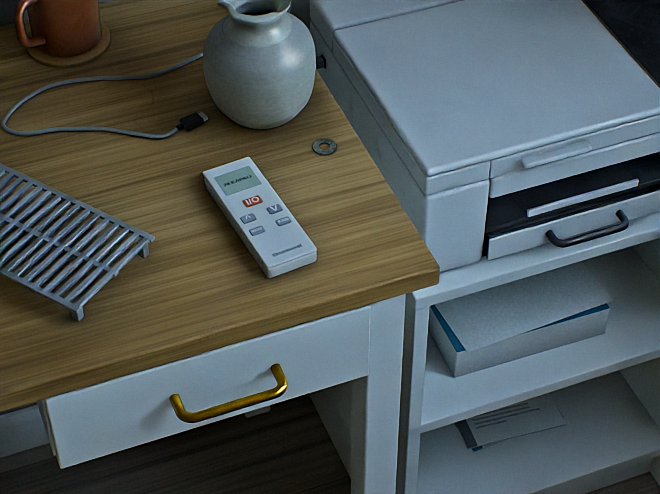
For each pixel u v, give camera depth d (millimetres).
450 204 1539
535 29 1666
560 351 1840
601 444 2022
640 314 1885
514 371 1816
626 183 1632
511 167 1536
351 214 1410
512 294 1840
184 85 1553
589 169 1587
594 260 1956
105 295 1333
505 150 1517
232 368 1347
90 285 1342
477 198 1549
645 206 1659
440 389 1796
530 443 2023
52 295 1303
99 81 1558
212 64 1440
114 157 1470
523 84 1594
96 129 1497
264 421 2178
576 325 1825
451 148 1518
